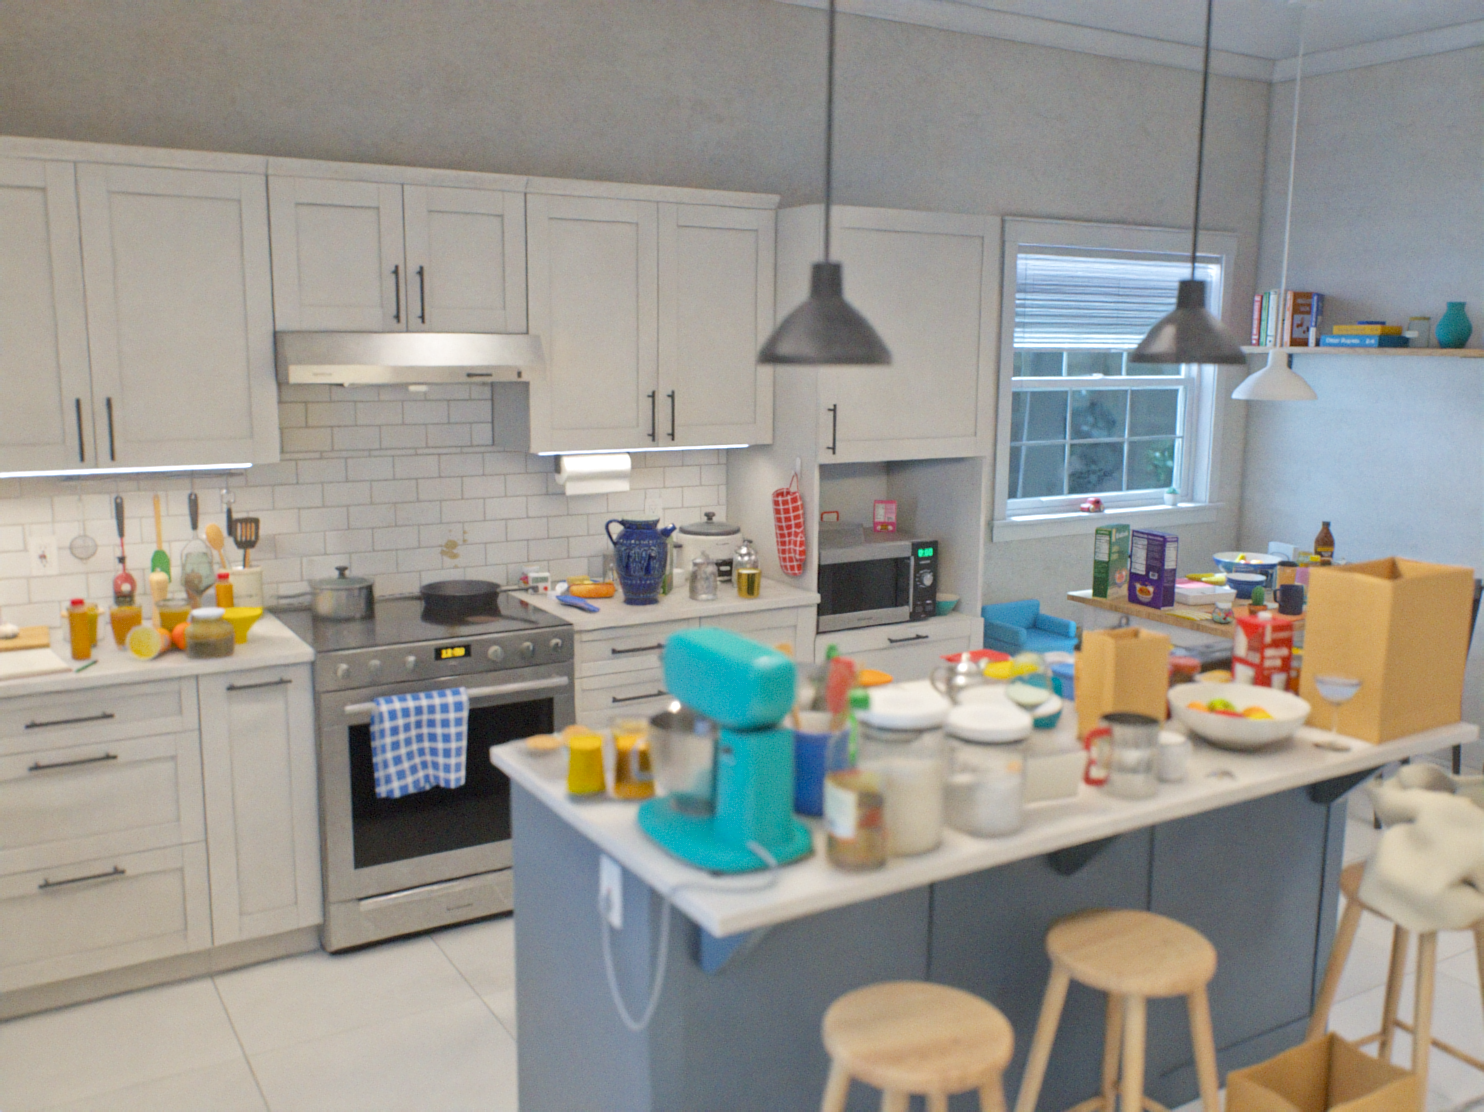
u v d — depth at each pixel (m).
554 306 4.159
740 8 4.702
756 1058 2.427
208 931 3.600
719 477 4.931
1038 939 2.774
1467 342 5.488
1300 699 2.858
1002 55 5.342
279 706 3.619
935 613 4.847
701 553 4.349
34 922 3.376
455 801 4.368
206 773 3.536
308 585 4.201
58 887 3.386
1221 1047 3.162
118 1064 3.236
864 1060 2.082
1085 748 2.493
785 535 4.513
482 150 4.295
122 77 3.731
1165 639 2.804
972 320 4.687
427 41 4.153
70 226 3.428
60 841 3.380
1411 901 2.619
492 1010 3.512
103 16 3.685
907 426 4.605
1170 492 6.242
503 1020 3.462
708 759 2.231
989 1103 2.143
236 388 3.704
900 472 5.245
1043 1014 2.542
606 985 2.429
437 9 4.155
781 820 2.163
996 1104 2.142
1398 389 5.764
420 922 3.865
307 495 4.158
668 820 2.271
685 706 2.284
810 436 4.449
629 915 2.319
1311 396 5.133
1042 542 5.853
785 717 2.146
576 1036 2.574
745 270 4.498
